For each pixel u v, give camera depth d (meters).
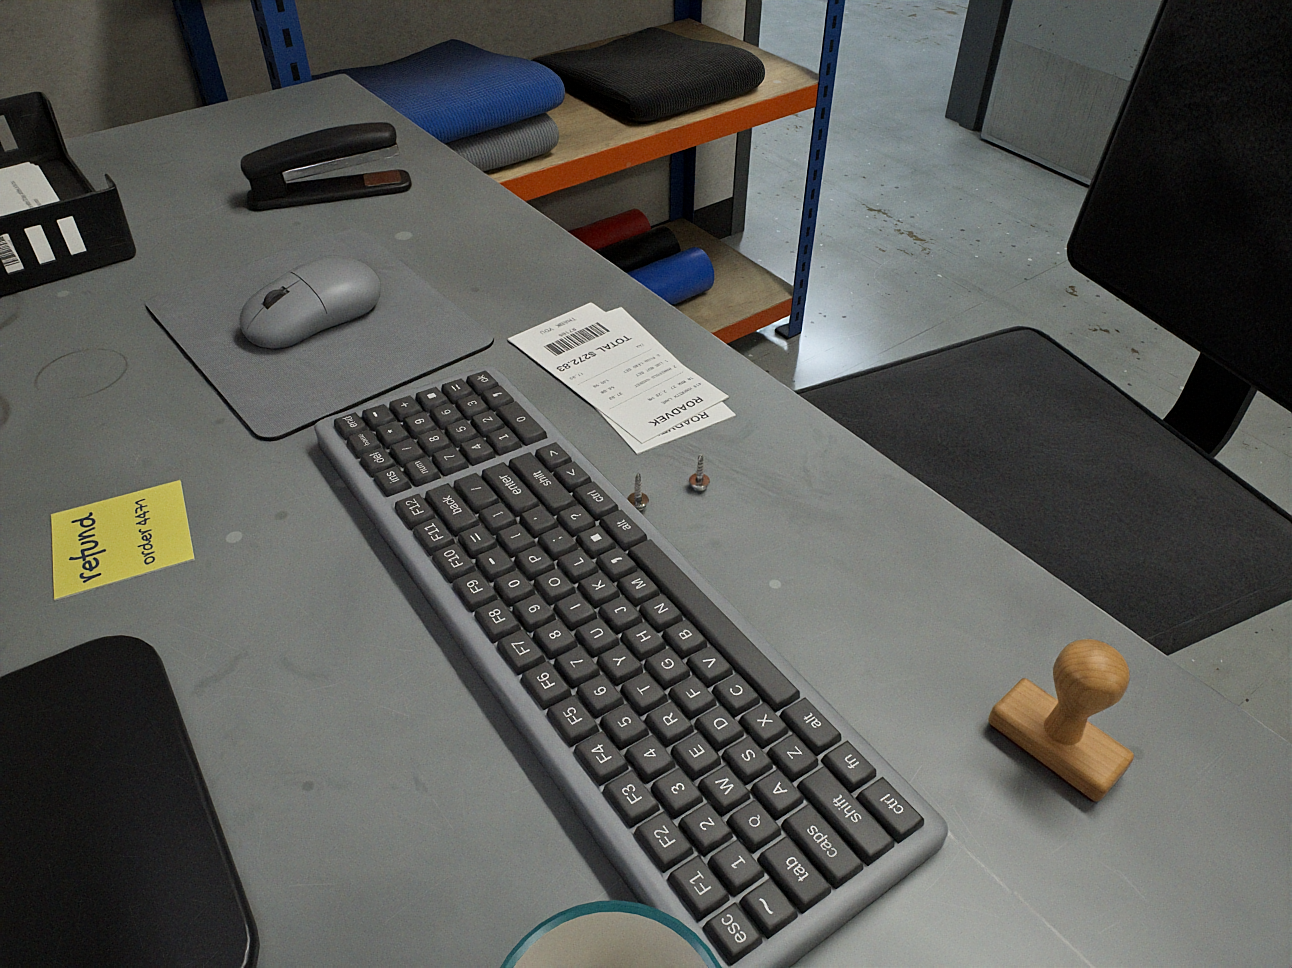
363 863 0.452
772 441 0.673
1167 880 0.448
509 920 0.433
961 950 0.424
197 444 0.669
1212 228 1.015
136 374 0.727
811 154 1.780
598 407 0.696
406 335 0.759
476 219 0.904
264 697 0.519
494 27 1.717
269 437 0.670
